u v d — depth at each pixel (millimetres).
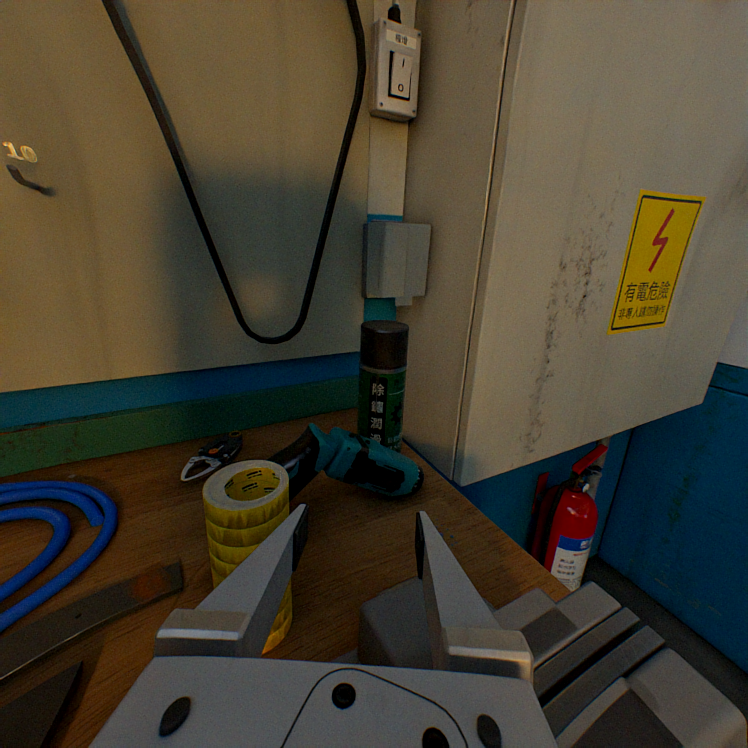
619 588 1363
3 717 278
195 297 542
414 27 586
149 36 444
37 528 418
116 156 457
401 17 575
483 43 475
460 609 156
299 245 588
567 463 1187
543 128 483
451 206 559
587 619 207
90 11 425
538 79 458
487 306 528
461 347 572
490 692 118
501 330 555
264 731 106
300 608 339
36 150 429
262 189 542
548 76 463
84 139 441
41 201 439
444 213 574
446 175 562
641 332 740
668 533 1262
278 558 185
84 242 466
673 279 739
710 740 178
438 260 598
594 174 551
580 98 497
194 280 535
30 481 488
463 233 543
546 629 200
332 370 696
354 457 419
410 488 469
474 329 547
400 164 642
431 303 625
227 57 479
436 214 591
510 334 566
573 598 218
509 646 133
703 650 1228
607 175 564
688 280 768
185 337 551
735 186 731
